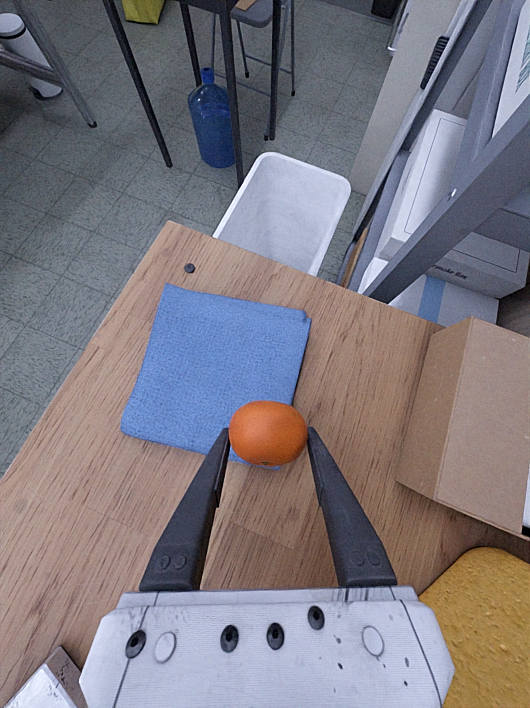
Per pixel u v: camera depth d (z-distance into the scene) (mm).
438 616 166
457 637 150
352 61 1726
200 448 198
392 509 207
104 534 193
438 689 60
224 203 1372
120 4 1771
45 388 1081
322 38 1775
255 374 219
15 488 198
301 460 213
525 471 171
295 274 259
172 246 261
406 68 918
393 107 1031
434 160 609
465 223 220
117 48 1652
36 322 1153
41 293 1191
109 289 1212
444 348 218
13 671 170
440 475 168
